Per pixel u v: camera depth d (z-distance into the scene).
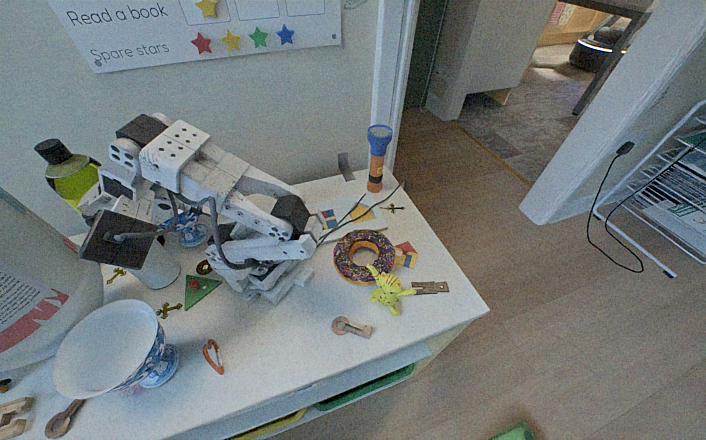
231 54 0.381
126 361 0.299
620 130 0.911
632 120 0.887
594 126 0.971
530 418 0.799
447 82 1.866
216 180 0.215
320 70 0.445
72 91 0.349
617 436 0.766
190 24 0.340
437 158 1.684
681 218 1.066
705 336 0.958
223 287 0.411
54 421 0.289
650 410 0.808
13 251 0.217
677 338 0.955
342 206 0.515
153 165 0.196
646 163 1.260
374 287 0.413
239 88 0.422
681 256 1.200
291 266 0.402
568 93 2.382
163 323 0.372
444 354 0.921
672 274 1.114
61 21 0.295
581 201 1.284
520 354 0.922
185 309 0.381
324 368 0.338
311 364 0.340
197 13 0.335
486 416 0.803
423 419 0.798
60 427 0.290
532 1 1.618
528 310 1.028
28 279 0.228
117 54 0.336
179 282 0.415
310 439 0.763
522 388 0.853
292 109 0.478
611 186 1.319
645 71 0.798
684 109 0.992
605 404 0.821
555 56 3.081
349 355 0.348
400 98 0.518
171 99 0.399
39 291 0.237
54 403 0.305
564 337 0.960
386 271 0.395
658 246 1.238
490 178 1.559
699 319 1.002
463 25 1.576
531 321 0.999
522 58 1.912
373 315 0.384
